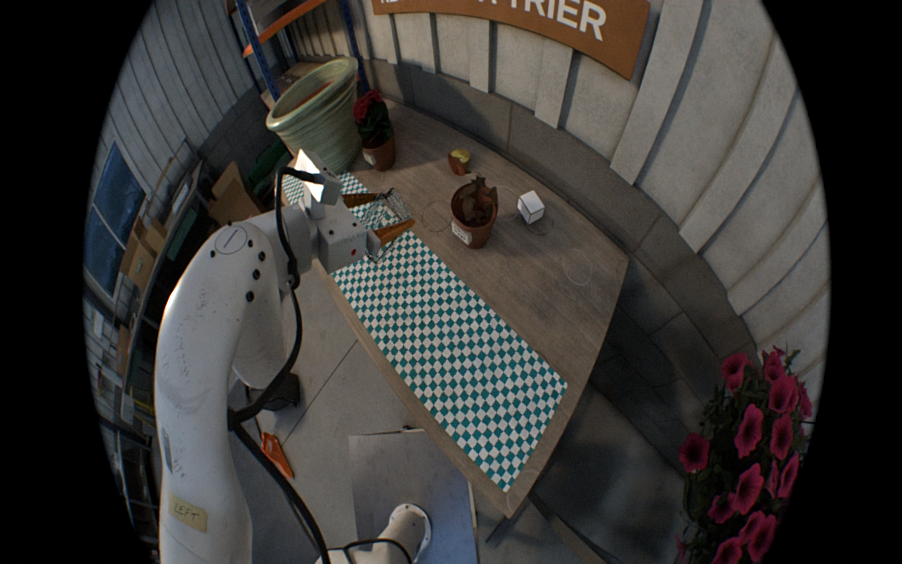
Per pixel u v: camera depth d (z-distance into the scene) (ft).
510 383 1.520
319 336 4.638
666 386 2.216
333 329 4.688
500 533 2.960
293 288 0.807
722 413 0.551
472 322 1.708
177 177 3.546
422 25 1.921
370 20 2.351
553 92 1.565
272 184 6.661
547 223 2.017
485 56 1.770
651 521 2.480
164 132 2.231
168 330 0.175
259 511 2.810
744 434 0.349
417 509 1.619
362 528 1.550
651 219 1.487
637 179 1.473
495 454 1.346
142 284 2.113
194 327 0.221
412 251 1.981
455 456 1.360
